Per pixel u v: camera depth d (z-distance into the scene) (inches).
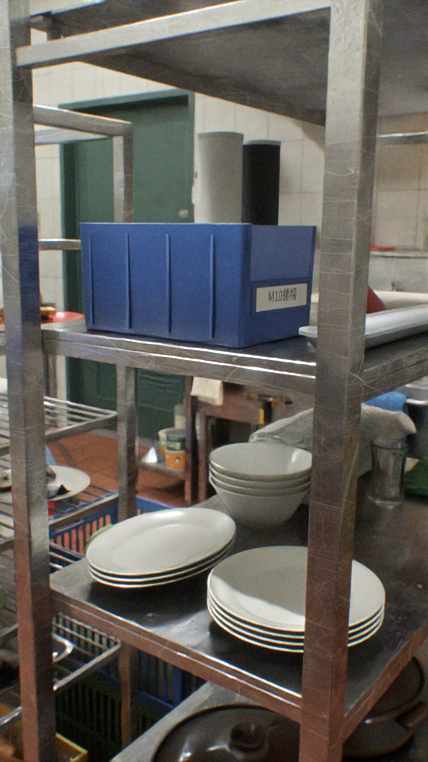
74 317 52.95
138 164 170.75
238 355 27.70
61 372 191.81
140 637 33.46
